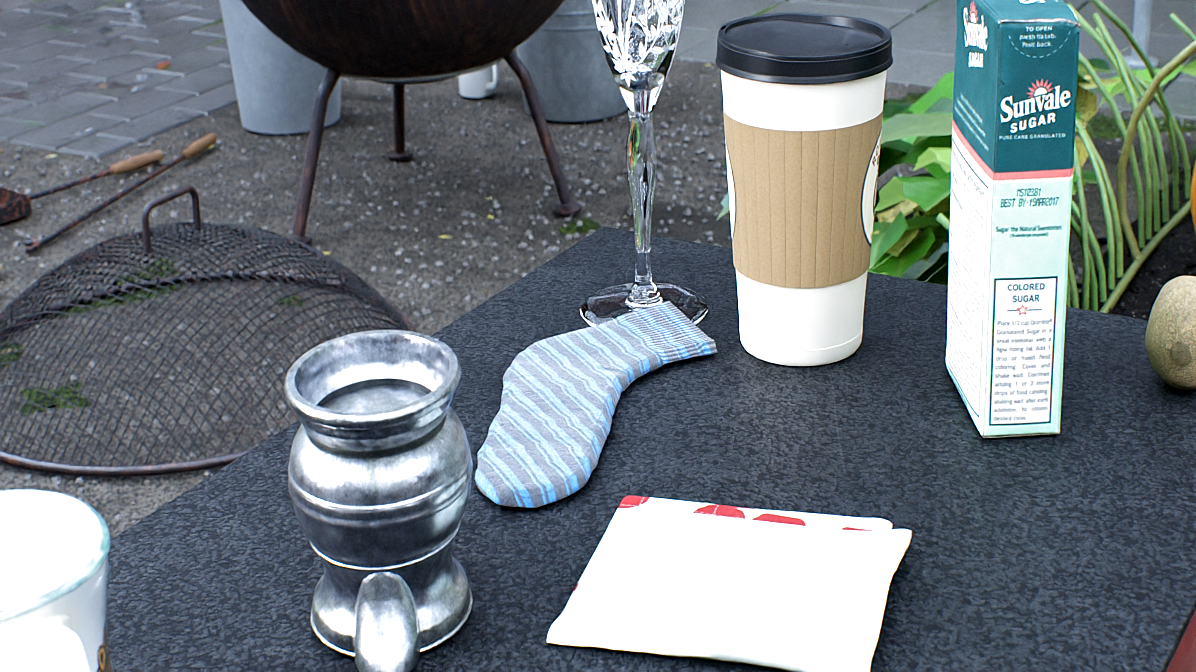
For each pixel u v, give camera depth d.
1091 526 0.792
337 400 0.724
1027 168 0.832
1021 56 0.816
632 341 0.976
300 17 2.820
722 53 0.929
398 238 3.010
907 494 0.825
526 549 0.792
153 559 0.796
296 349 2.593
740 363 0.966
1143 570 0.757
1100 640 0.710
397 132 3.378
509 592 0.759
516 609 0.747
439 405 0.688
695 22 4.332
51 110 3.813
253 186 3.297
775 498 0.826
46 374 2.315
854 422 0.896
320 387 0.724
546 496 0.825
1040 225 0.840
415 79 2.938
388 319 2.686
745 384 0.941
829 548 0.773
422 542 0.698
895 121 2.474
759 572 0.757
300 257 2.756
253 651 0.725
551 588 0.761
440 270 2.867
